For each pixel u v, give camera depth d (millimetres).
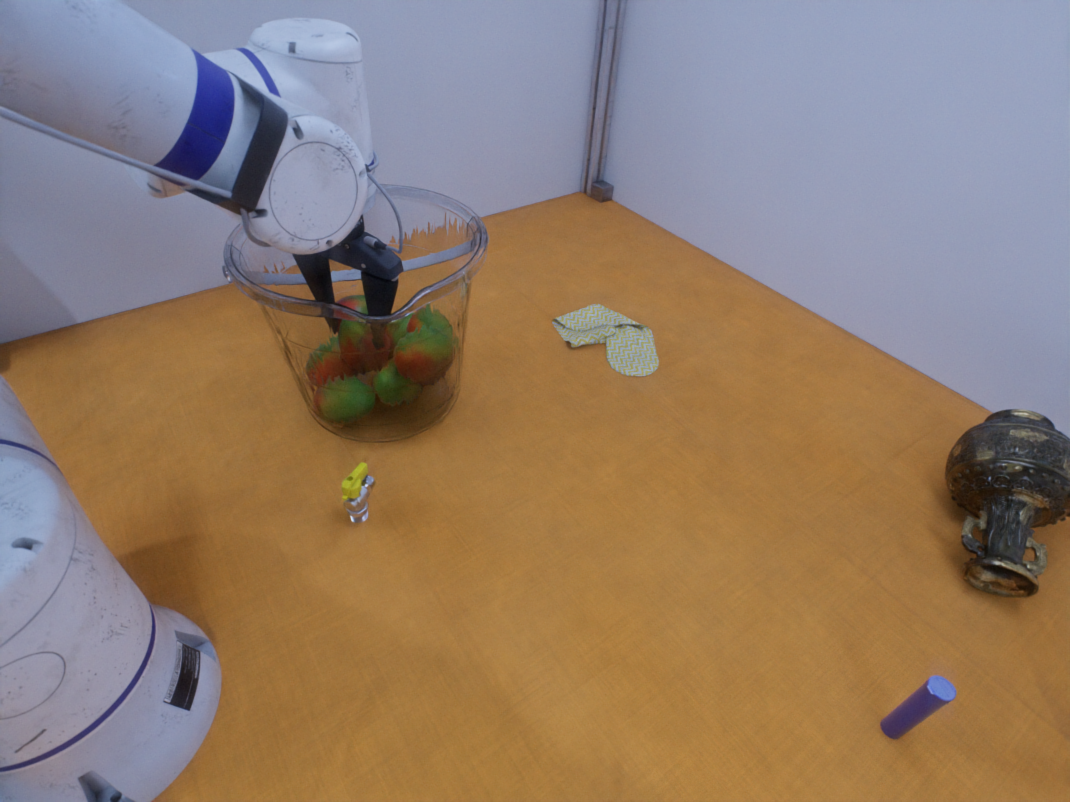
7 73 308
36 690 397
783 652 628
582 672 606
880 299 1001
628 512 757
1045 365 842
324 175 429
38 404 866
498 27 1127
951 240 882
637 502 769
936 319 940
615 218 1380
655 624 647
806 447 853
